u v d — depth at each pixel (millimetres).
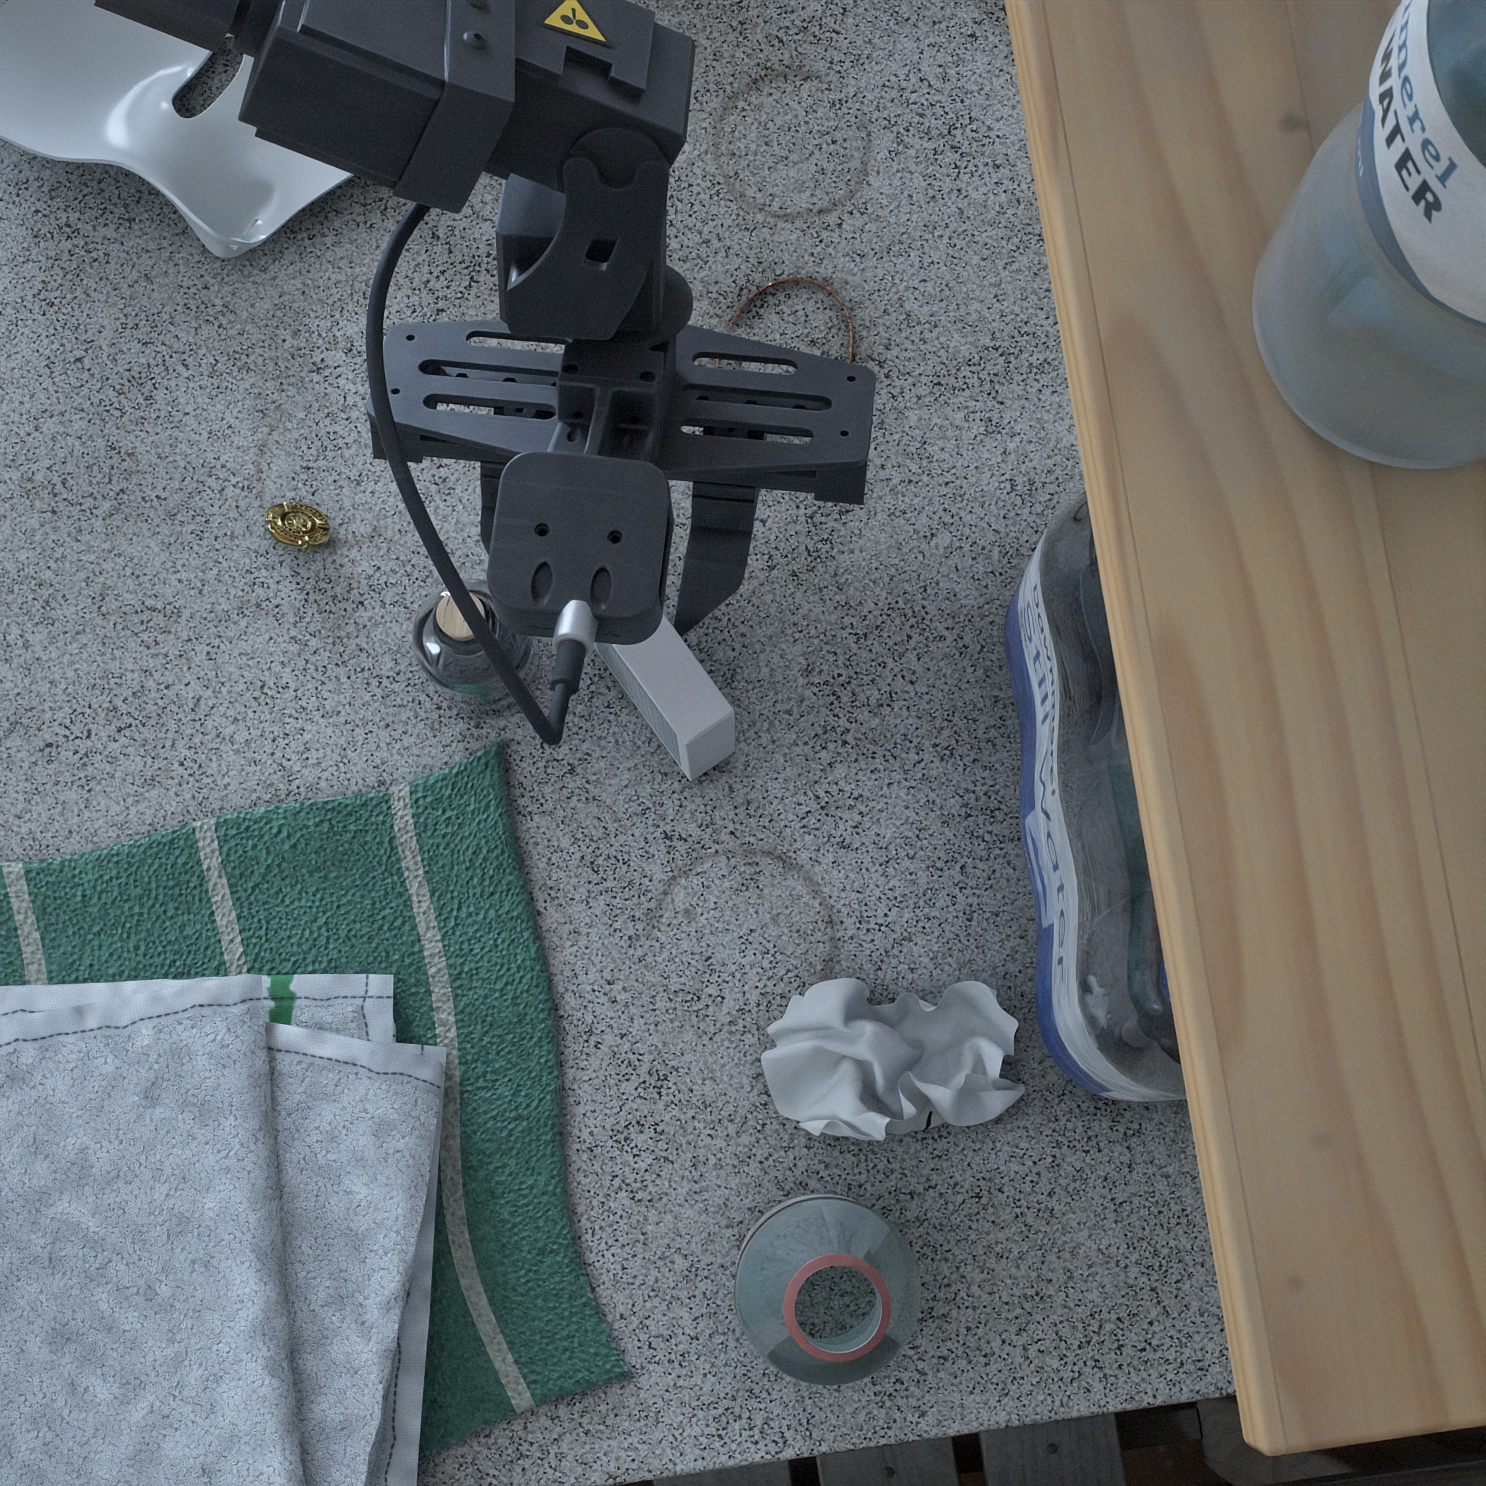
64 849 983
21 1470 916
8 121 1001
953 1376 957
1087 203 541
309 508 1000
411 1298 946
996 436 1007
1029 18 547
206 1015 942
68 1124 935
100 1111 935
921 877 983
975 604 998
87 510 1002
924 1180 967
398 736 990
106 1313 926
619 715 991
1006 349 1012
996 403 1009
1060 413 1008
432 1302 958
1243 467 534
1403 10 415
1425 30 401
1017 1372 957
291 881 979
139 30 1025
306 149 728
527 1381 953
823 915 981
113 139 1009
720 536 859
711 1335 959
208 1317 925
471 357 850
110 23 1025
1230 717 526
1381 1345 509
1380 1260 511
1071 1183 967
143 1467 916
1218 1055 517
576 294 782
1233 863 522
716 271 1016
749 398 863
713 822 986
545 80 733
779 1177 967
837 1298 961
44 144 1001
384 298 731
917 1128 965
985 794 987
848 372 851
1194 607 529
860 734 991
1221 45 546
